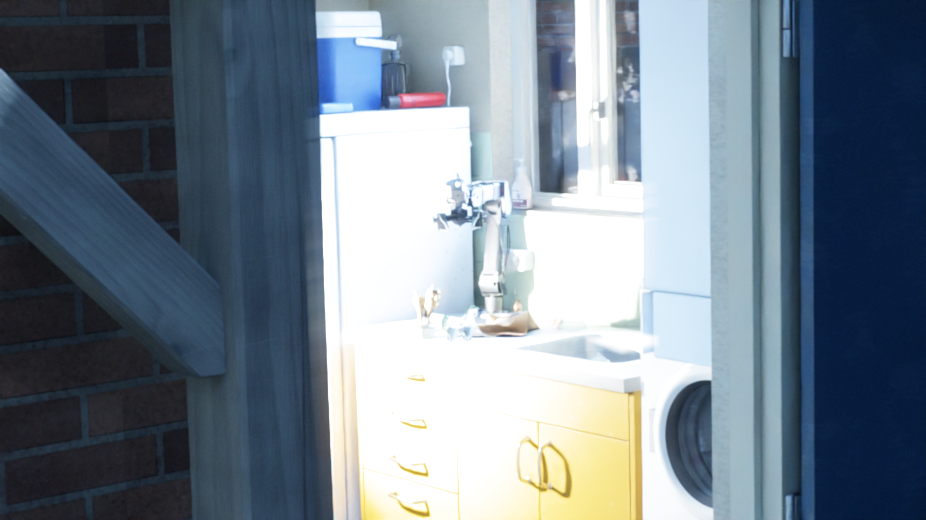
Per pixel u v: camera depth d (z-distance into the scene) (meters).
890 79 2.921
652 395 4.872
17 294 2.064
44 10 2.060
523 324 5.709
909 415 3.004
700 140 3.323
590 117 5.915
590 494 5.129
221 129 1.390
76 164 1.322
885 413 2.981
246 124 1.389
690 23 3.315
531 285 6.122
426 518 5.738
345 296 5.946
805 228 2.900
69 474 2.124
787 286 2.945
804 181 2.893
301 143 1.423
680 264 3.392
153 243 1.369
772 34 2.897
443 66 6.382
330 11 6.577
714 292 3.116
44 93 2.068
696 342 3.379
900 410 2.994
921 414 3.015
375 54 6.168
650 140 3.422
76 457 2.128
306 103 1.423
